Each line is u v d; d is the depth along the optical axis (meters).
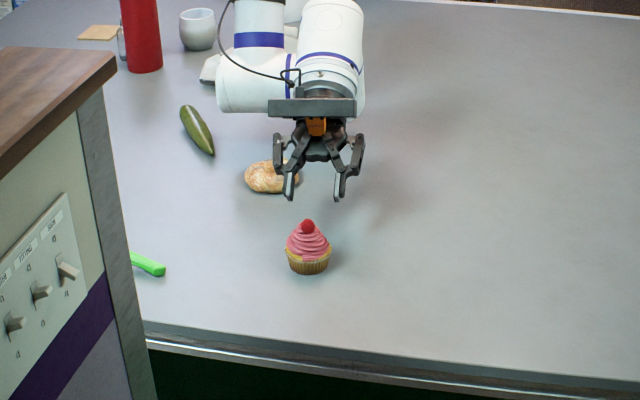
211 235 1.442
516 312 1.253
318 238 1.337
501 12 2.234
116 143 1.717
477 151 1.640
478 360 1.173
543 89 1.852
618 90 1.842
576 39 2.079
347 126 1.738
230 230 1.452
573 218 1.445
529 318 1.240
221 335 1.247
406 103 1.813
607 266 1.332
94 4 2.408
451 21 2.187
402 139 1.687
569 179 1.548
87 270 0.902
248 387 1.969
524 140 1.670
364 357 1.205
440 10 2.253
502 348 1.191
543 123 1.725
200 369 2.022
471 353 1.186
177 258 1.392
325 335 1.229
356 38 1.477
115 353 0.977
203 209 1.508
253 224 1.465
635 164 1.584
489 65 1.960
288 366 1.259
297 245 1.329
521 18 2.197
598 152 1.624
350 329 1.238
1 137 0.732
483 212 1.470
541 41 2.070
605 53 2.007
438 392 1.935
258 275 1.349
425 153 1.640
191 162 1.643
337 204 1.506
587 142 1.657
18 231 0.775
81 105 0.855
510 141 1.668
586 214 1.454
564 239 1.397
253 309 1.281
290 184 1.380
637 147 1.636
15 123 0.752
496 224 1.440
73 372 0.890
